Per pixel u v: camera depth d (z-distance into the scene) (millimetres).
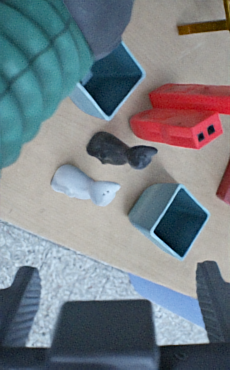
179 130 636
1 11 191
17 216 662
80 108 650
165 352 170
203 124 625
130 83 642
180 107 712
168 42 766
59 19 206
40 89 198
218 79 847
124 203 769
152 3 734
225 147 886
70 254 1793
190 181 847
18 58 187
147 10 730
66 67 217
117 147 674
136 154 636
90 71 686
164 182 811
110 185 615
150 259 823
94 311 157
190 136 625
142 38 734
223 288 239
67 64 217
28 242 1680
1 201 644
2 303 231
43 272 1737
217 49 833
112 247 770
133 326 147
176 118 662
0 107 181
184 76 798
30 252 1691
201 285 257
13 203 656
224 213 916
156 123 672
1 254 1625
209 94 658
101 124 718
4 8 192
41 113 204
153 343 138
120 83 656
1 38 184
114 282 1941
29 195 668
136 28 724
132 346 136
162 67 767
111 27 247
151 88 761
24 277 262
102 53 266
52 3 209
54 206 695
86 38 243
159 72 765
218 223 910
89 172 720
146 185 789
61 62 212
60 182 667
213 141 865
